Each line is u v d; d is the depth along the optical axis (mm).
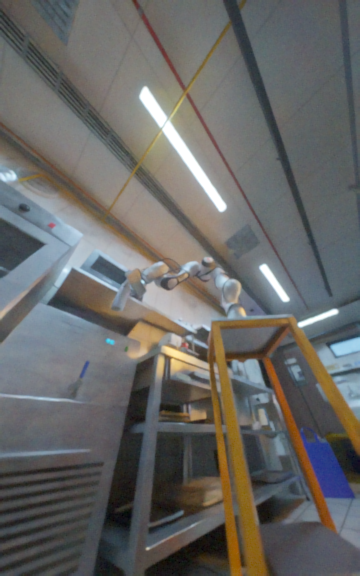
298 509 1340
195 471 1229
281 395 799
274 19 1081
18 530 396
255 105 1356
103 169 1624
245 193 1836
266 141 1523
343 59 1208
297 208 1835
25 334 586
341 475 1600
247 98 1326
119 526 587
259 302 3173
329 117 1425
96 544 473
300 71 1239
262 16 1071
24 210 650
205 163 1623
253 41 1137
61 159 1554
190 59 1180
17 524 397
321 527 479
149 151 1539
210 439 1489
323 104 1368
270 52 1173
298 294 3178
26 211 656
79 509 479
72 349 672
